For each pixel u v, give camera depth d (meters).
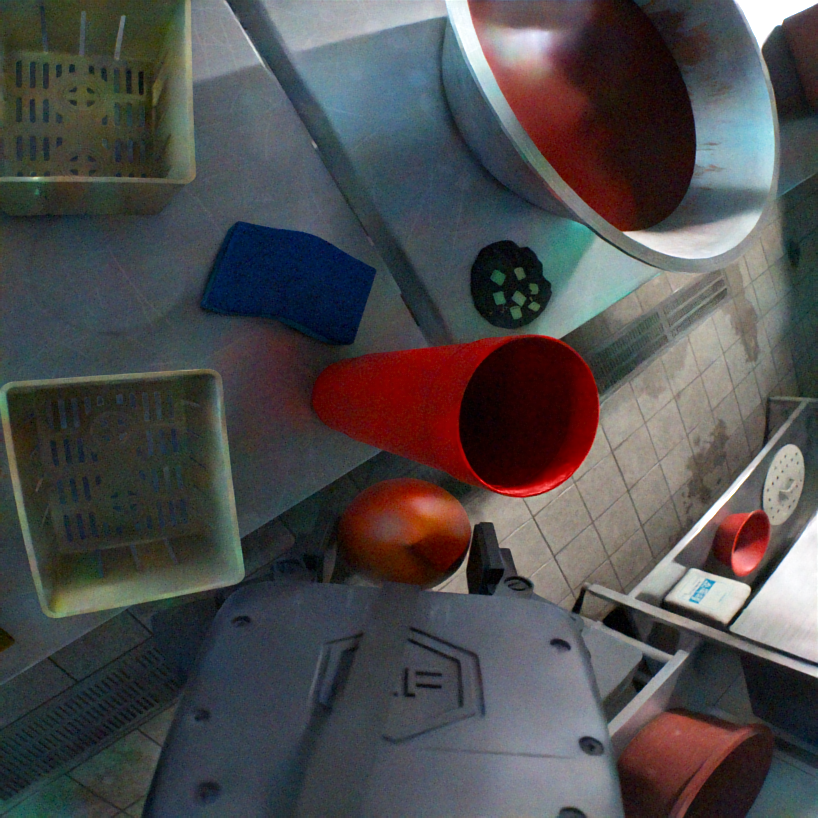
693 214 0.484
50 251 0.297
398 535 0.199
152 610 1.143
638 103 0.462
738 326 2.232
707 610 1.631
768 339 2.388
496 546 0.207
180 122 0.260
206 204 0.341
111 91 0.298
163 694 1.204
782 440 2.130
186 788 0.088
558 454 0.279
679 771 1.191
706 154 0.505
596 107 0.433
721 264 0.427
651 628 1.763
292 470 0.387
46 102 0.284
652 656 1.535
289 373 0.380
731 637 1.385
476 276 0.447
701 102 0.499
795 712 1.357
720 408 2.201
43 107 0.283
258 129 0.351
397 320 0.419
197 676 0.118
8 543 0.298
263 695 0.112
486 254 0.450
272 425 0.378
